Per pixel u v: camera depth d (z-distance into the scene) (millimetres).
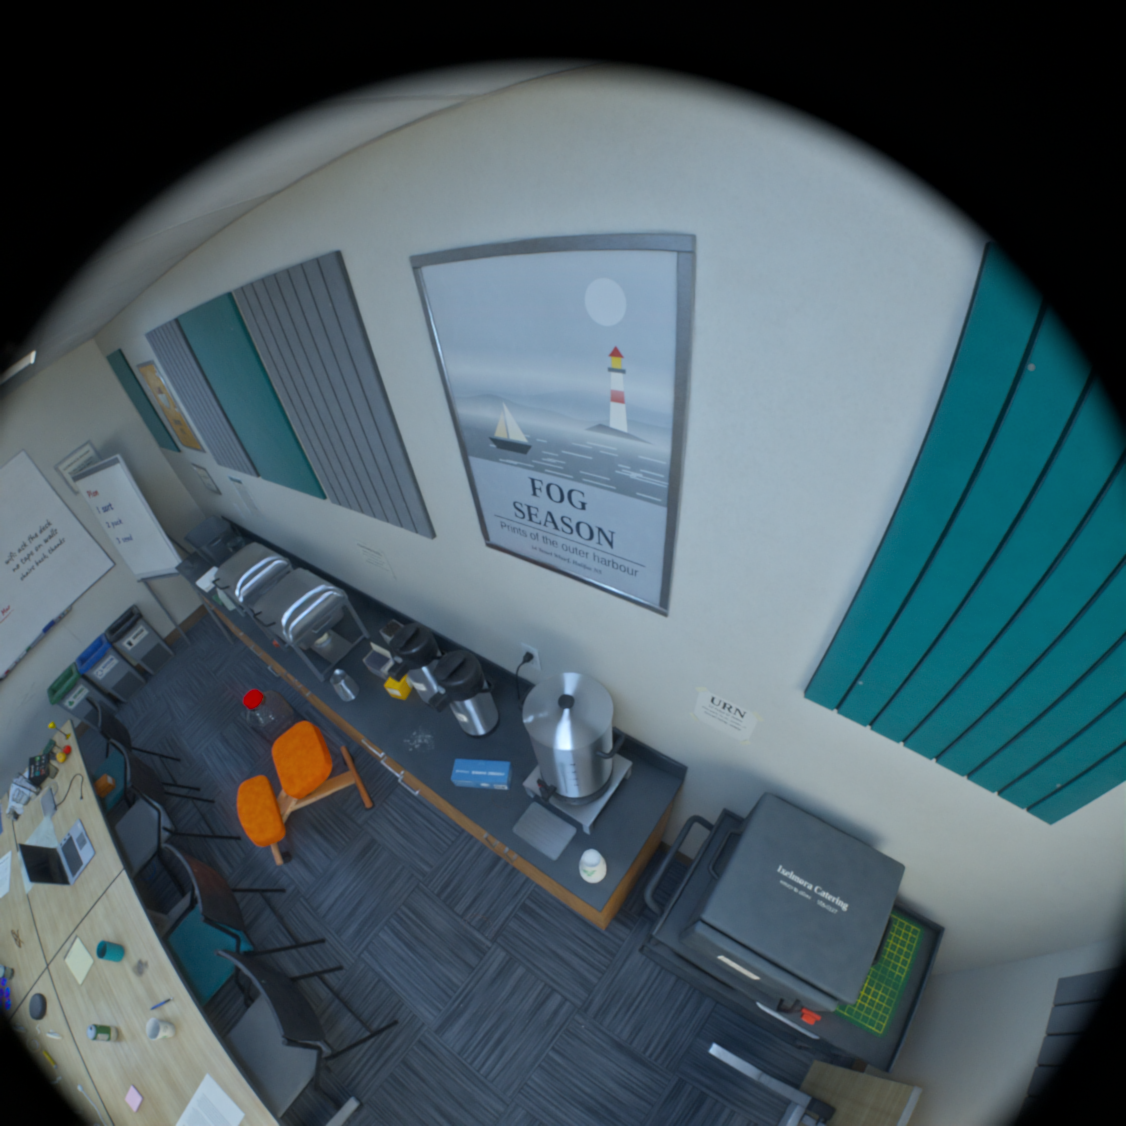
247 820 2169
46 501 2322
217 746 2926
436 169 501
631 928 2016
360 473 1319
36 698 2756
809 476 591
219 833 2529
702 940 1015
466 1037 1810
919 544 534
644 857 1796
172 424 2205
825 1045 1229
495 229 552
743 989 1118
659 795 1496
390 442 1110
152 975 1376
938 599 565
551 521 999
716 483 697
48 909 1546
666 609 977
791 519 659
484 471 1004
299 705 3041
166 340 1418
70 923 1505
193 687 3310
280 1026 1167
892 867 975
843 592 688
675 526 800
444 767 1654
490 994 1913
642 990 1852
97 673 3008
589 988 1885
